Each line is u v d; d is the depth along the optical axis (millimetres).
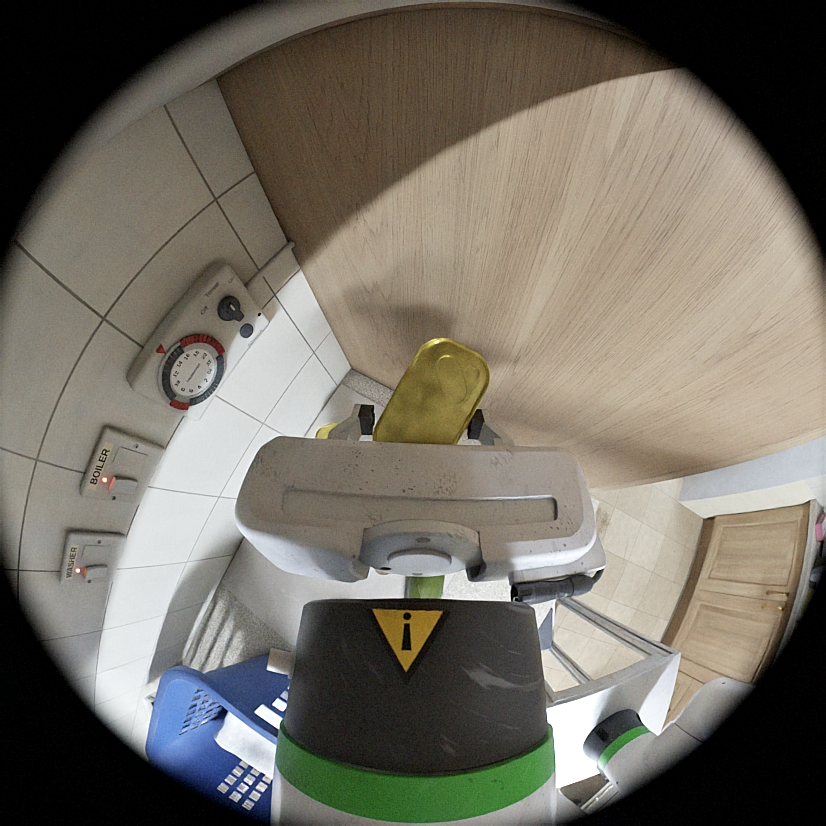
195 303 189
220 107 104
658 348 145
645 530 1188
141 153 80
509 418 390
